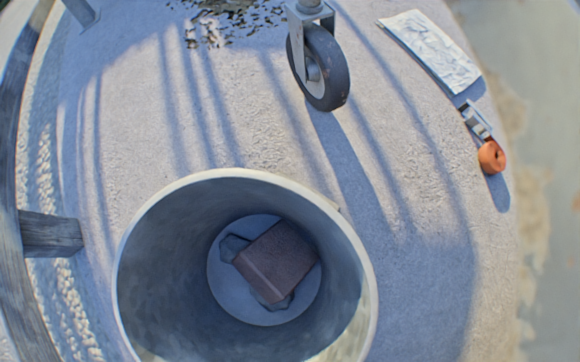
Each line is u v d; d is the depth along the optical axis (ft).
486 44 0.192
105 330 1.357
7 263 0.617
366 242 1.532
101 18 2.143
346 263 0.850
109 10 2.176
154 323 0.777
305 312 1.381
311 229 1.203
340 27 1.937
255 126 1.705
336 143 1.676
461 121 1.736
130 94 1.793
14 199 0.827
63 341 1.304
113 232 1.536
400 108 1.746
